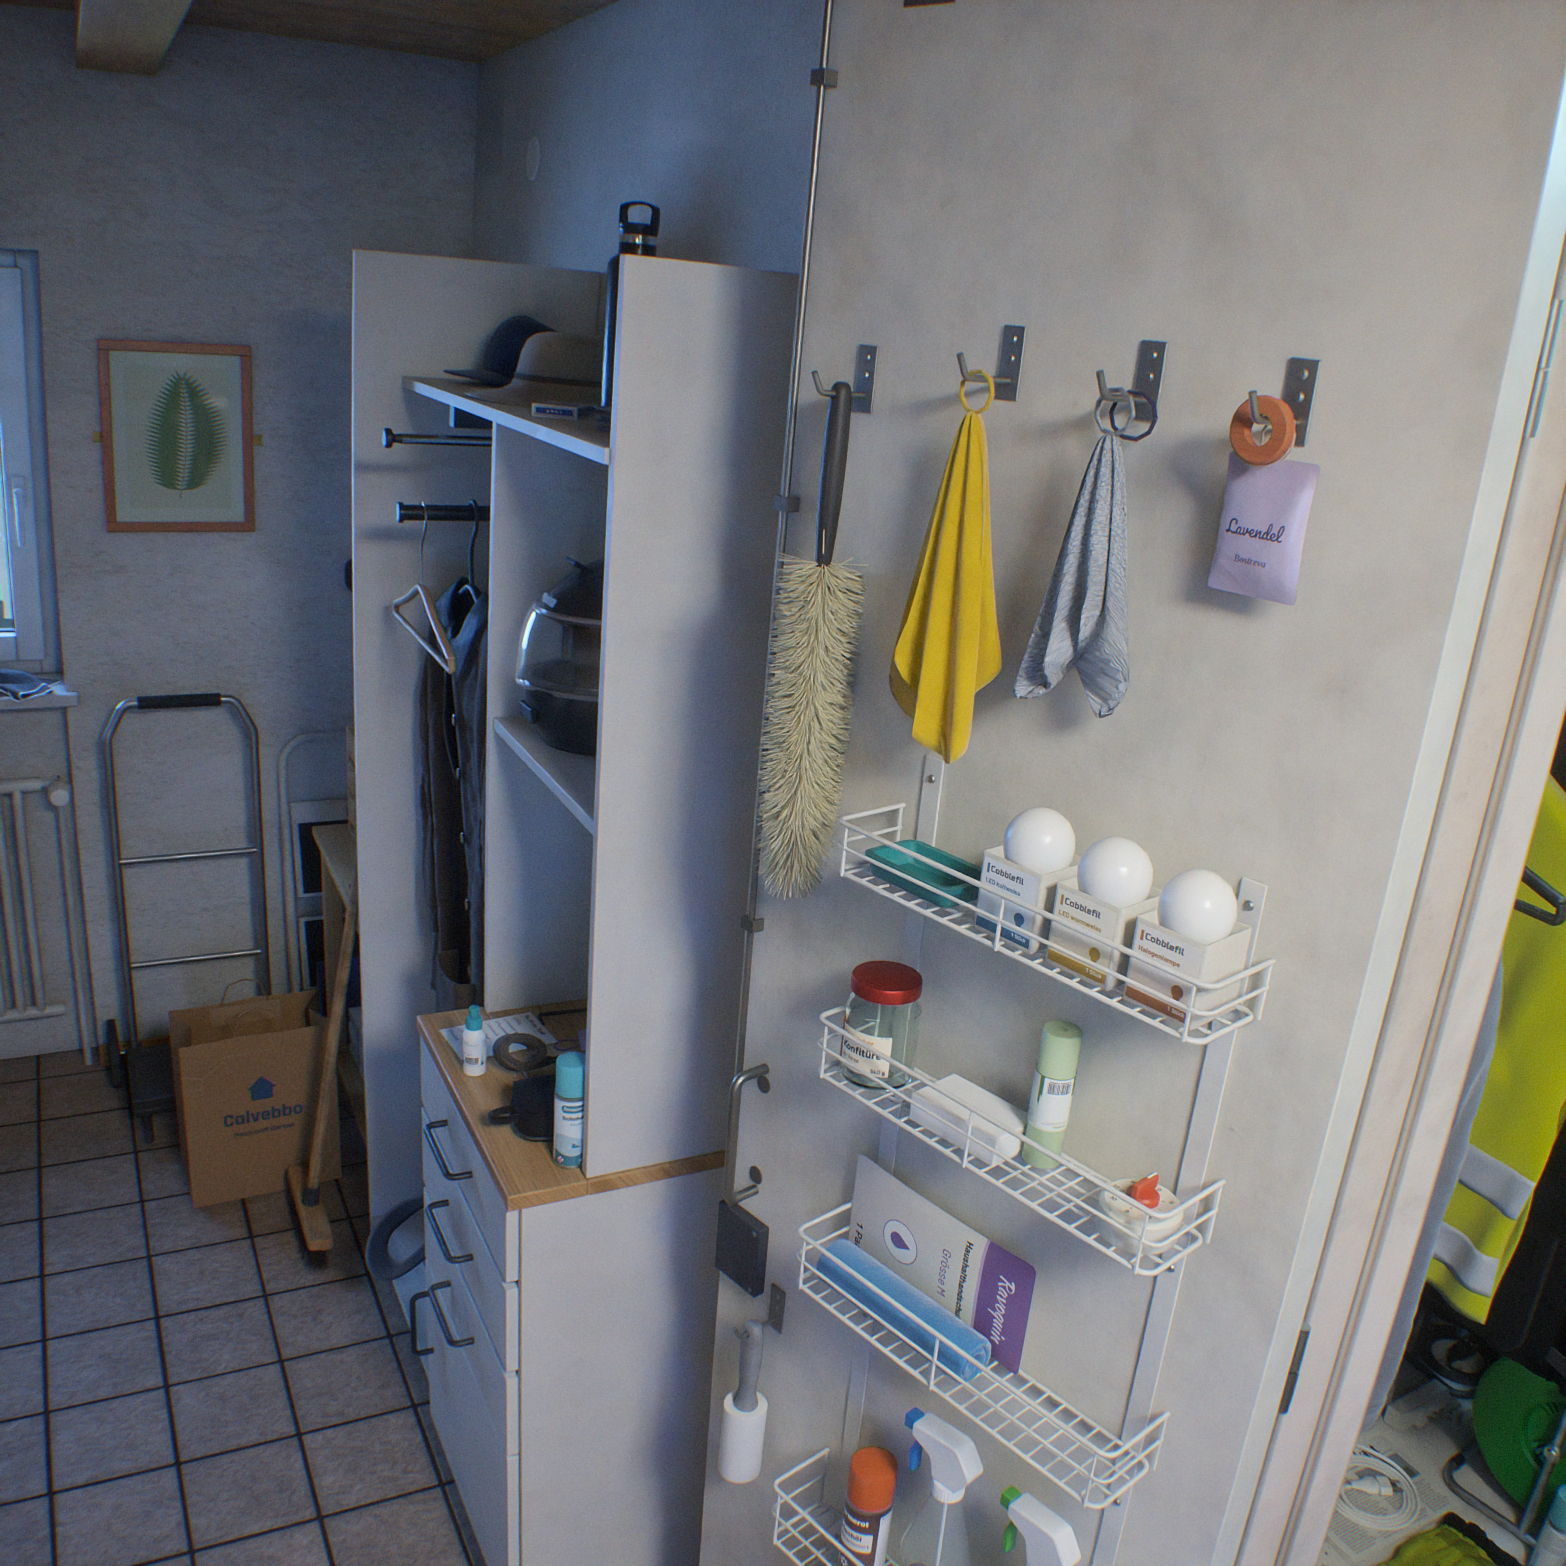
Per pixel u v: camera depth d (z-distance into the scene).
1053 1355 1.326
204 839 3.412
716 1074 1.855
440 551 2.501
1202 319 1.029
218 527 3.164
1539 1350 1.591
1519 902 1.305
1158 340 1.059
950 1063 1.358
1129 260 1.064
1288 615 1.023
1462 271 0.888
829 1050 1.339
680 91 2.138
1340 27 0.912
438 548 2.498
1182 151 1.014
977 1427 1.421
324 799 3.528
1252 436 1.018
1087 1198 1.261
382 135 3.058
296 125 2.965
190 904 3.449
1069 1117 1.260
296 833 3.474
